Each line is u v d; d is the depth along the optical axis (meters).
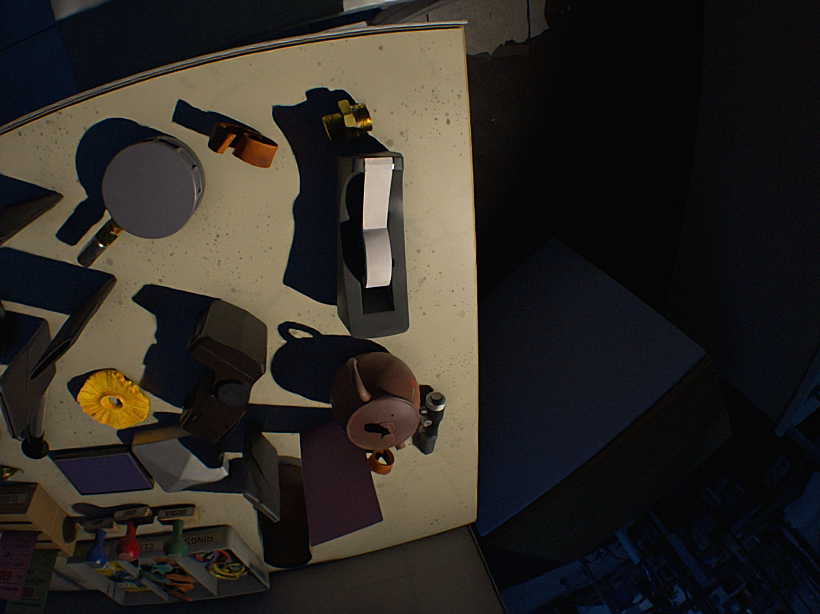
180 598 0.526
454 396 0.505
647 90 1.318
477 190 1.356
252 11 0.371
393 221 0.334
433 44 0.303
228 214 0.328
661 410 0.918
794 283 1.041
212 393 0.340
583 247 1.595
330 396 0.410
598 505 1.099
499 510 1.031
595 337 1.147
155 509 0.478
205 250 0.337
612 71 1.254
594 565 3.906
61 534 0.414
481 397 1.314
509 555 2.964
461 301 0.436
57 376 0.348
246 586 0.585
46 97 0.837
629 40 1.205
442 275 0.414
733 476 2.923
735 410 2.960
